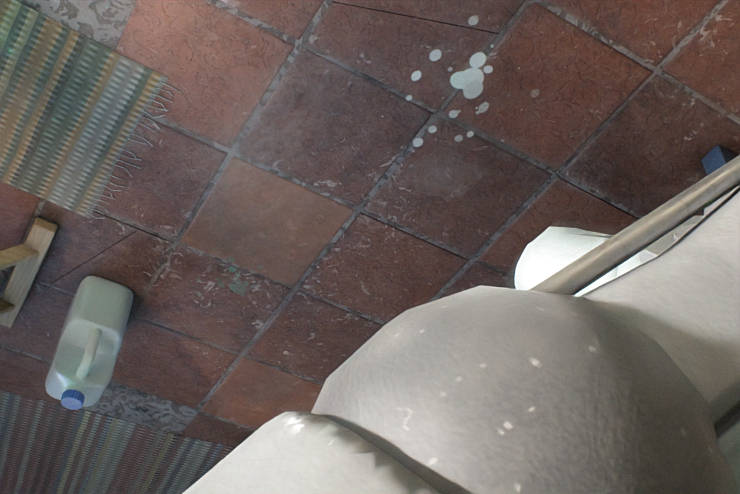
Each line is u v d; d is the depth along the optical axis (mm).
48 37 1542
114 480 2631
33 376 2267
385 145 1718
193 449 2496
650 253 113
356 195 1810
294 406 2346
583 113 1659
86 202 1825
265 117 1672
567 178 1777
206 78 1610
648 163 1745
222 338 2145
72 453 2525
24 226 1879
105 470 2589
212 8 1507
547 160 1741
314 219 1860
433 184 1788
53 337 2150
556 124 1678
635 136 1697
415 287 2008
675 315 52
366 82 1614
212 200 1823
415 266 1959
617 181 1779
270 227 1877
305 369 2229
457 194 1807
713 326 52
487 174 1768
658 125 1678
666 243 114
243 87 1623
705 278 55
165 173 1771
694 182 1779
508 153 1730
